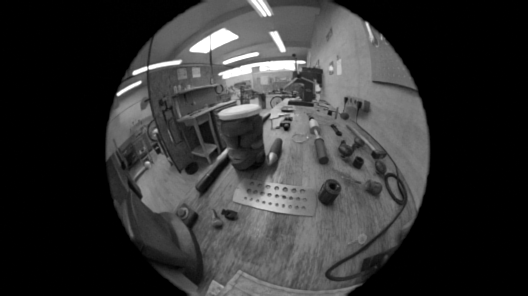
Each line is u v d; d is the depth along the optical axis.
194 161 1.733
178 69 0.896
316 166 0.233
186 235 0.085
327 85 1.204
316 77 1.406
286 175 0.218
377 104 0.284
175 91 0.979
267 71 4.505
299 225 0.126
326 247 0.086
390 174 0.145
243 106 0.204
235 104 2.014
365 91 0.370
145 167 0.118
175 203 0.926
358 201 0.133
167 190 1.078
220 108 1.561
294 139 0.350
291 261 0.079
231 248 0.097
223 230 0.121
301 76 0.789
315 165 0.236
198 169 1.538
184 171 1.486
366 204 0.121
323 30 0.607
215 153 1.930
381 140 0.287
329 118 0.571
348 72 0.517
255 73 4.713
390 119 0.204
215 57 2.756
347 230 0.097
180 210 0.115
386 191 0.119
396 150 0.177
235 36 1.602
